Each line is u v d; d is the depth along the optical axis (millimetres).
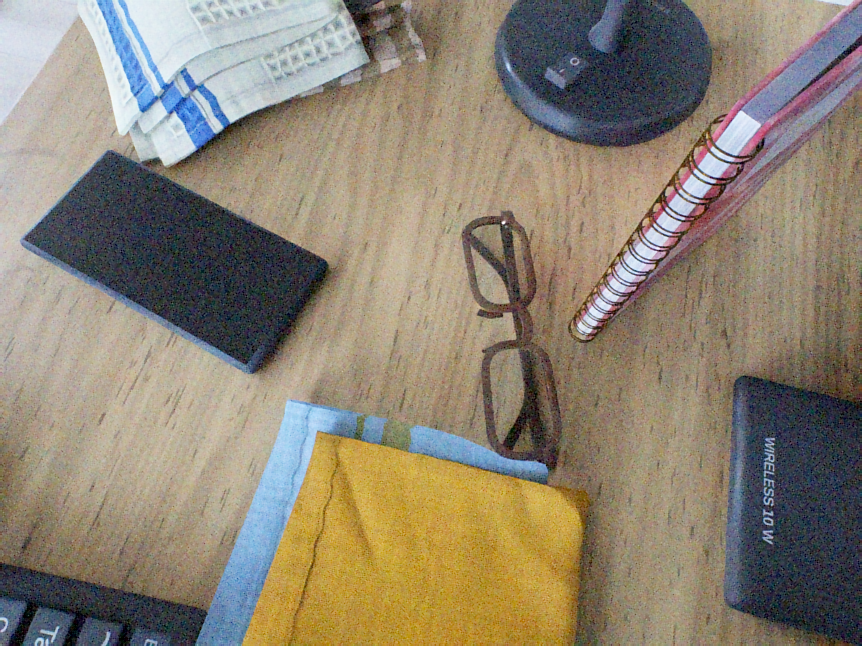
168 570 240
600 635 234
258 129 331
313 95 342
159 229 294
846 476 249
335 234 305
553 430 247
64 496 251
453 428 265
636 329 286
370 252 301
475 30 365
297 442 256
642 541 248
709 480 258
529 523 238
